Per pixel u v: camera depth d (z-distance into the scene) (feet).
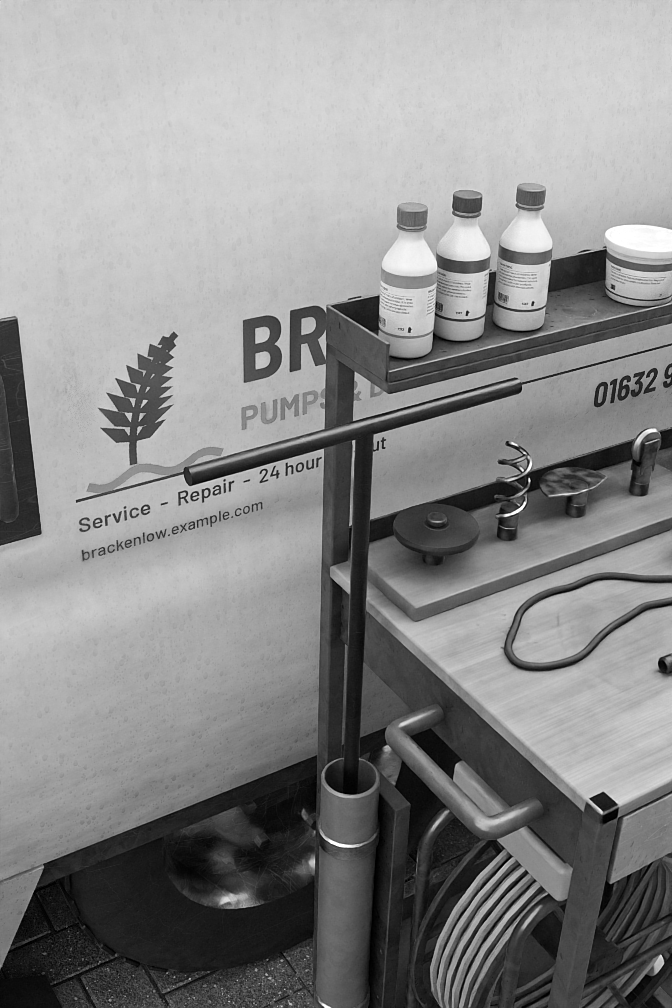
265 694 5.123
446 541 4.399
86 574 4.391
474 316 4.221
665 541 4.853
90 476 4.188
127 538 4.387
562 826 3.842
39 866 4.977
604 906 5.802
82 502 4.218
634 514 4.898
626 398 5.505
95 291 3.890
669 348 5.509
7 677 4.379
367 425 3.880
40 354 3.885
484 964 4.688
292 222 4.171
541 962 5.918
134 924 5.705
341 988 5.120
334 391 4.287
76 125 3.664
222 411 4.360
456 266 4.123
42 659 4.426
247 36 3.837
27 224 3.684
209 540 4.622
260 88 3.933
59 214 3.725
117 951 5.863
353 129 4.149
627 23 4.618
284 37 3.905
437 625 4.338
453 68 4.289
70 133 3.662
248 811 5.784
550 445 5.408
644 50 4.716
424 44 4.188
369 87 4.143
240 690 5.033
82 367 3.985
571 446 5.486
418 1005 5.693
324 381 4.544
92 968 6.424
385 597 4.478
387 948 5.094
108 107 3.694
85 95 3.642
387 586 4.451
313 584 4.983
